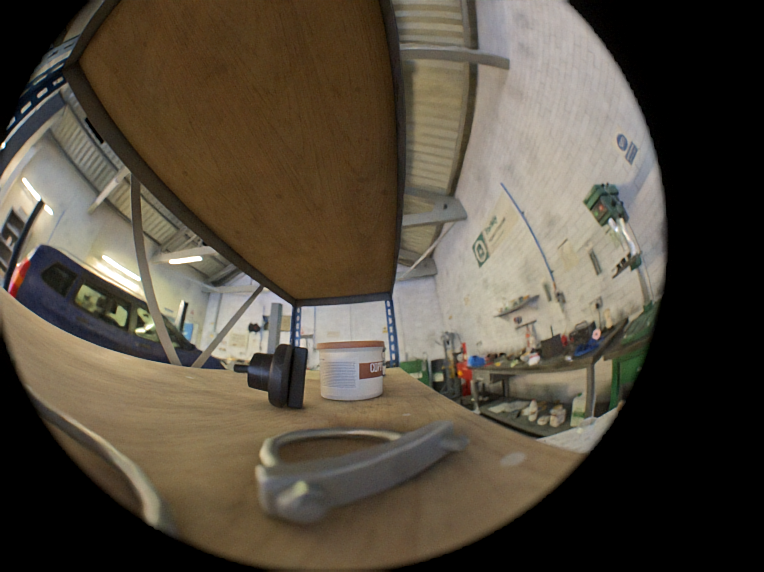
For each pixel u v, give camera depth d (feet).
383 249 1.715
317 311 20.412
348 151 0.924
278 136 0.847
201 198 1.164
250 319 21.610
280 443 0.211
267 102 0.700
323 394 0.687
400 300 18.837
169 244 17.159
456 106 7.226
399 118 0.707
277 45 0.495
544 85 2.255
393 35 0.402
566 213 3.103
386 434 0.230
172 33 0.332
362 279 2.291
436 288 18.374
